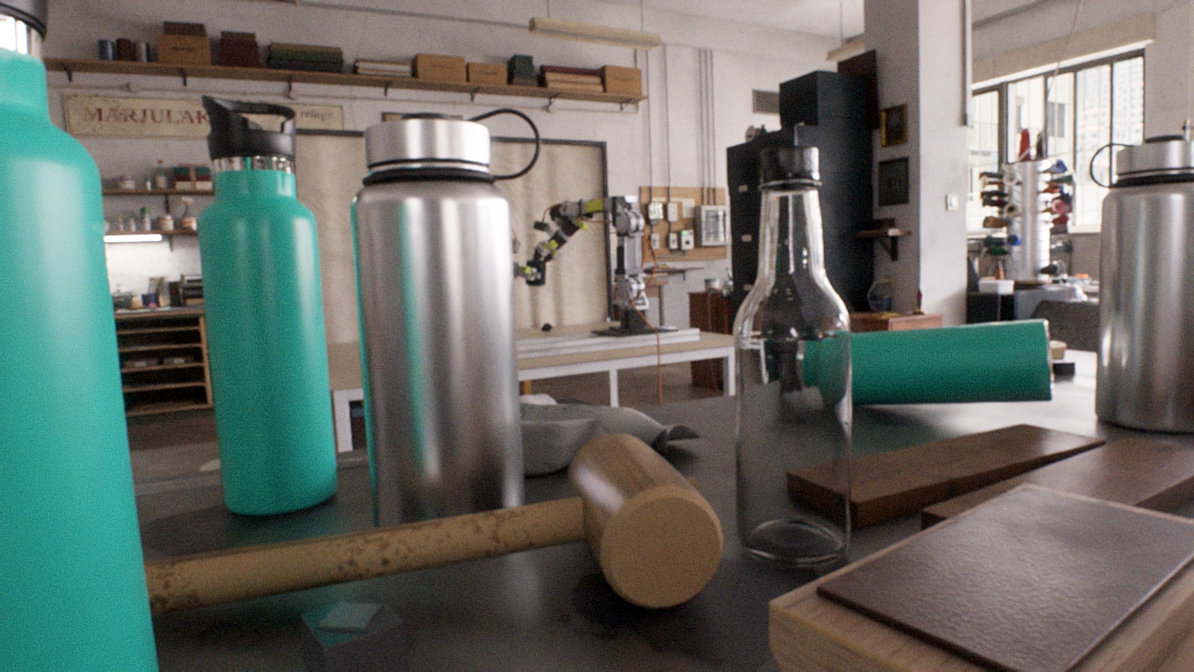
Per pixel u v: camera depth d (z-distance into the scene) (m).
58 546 0.180
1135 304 0.547
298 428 0.442
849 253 3.645
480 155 0.387
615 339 2.293
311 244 0.451
